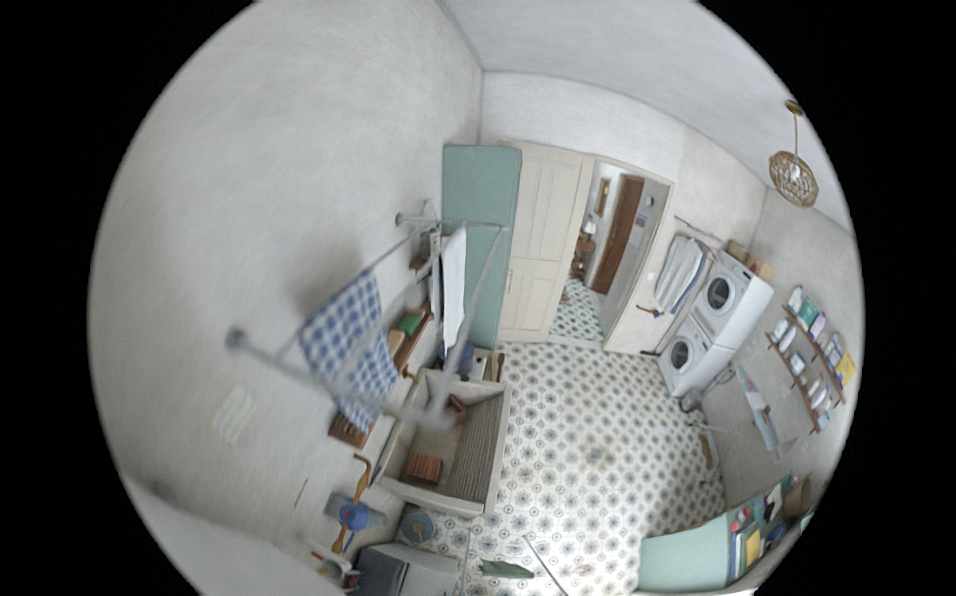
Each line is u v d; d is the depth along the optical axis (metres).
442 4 0.306
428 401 1.429
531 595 0.751
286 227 0.322
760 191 0.836
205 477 0.132
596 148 1.379
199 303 0.170
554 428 1.867
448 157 0.986
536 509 1.307
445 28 0.457
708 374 1.735
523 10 0.334
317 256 0.429
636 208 2.756
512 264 2.084
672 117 0.934
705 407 1.812
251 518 0.199
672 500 1.140
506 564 0.760
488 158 0.960
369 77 0.333
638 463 1.513
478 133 1.513
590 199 3.999
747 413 1.105
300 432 0.416
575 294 3.722
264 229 0.272
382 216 0.652
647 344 2.465
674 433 1.689
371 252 0.644
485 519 1.252
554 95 1.172
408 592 0.501
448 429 0.195
